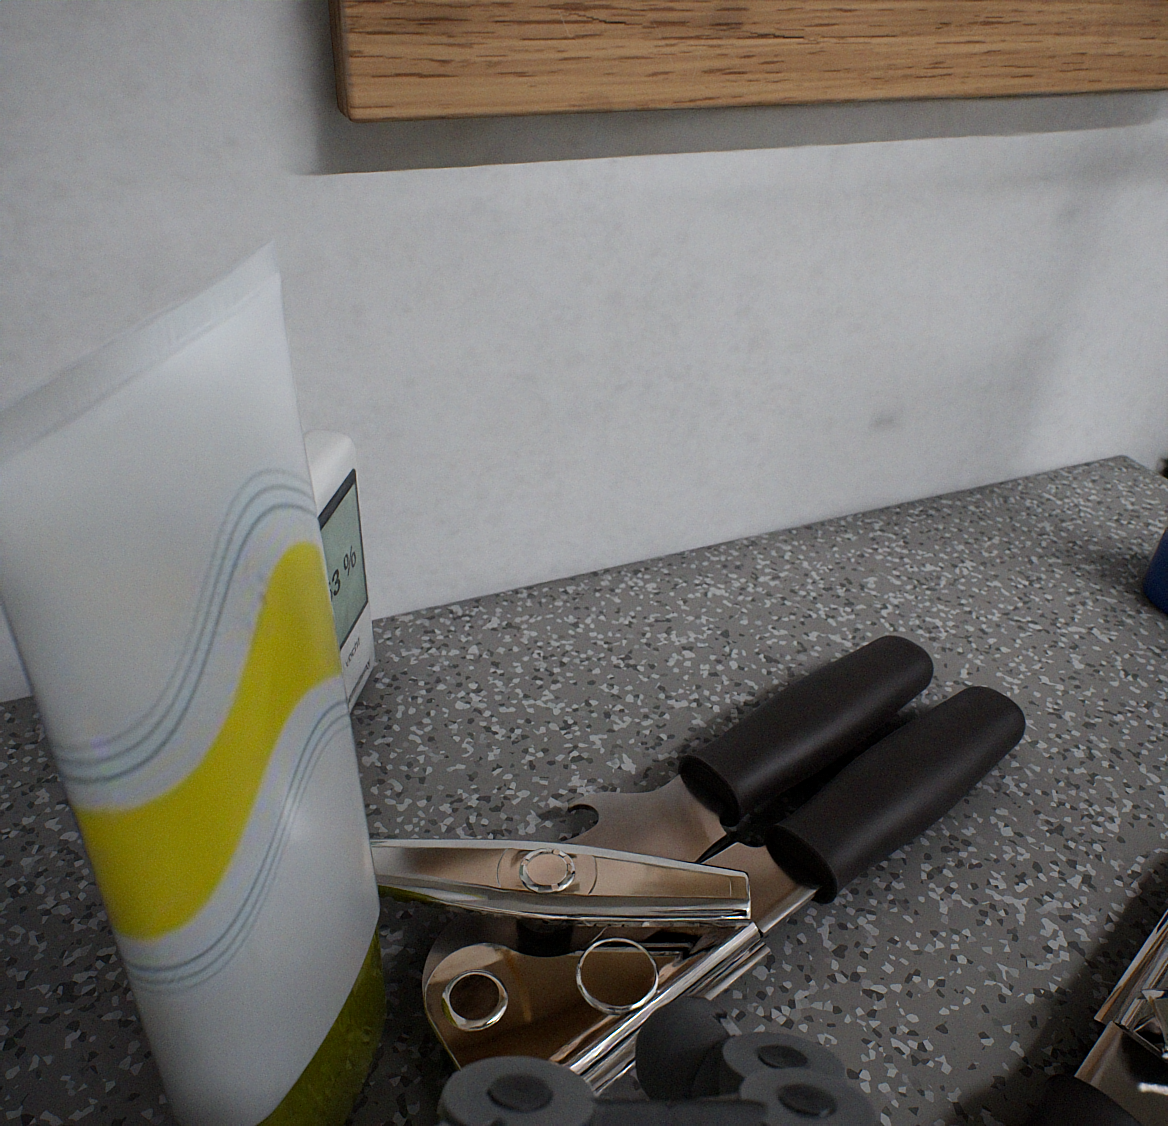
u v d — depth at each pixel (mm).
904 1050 222
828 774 290
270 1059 164
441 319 297
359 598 289
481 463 330
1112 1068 207
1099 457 465
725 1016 168
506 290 301
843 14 281
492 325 305
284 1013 164
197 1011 147
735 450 372
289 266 271
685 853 251
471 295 297
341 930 178
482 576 355
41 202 240
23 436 101
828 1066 149
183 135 245
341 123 258
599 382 332
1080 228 383
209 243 260
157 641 119
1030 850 270
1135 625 355
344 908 177
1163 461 488
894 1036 225
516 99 257
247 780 139
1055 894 258
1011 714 287
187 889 135
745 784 262
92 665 112
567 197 293
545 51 254
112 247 251
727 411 360
